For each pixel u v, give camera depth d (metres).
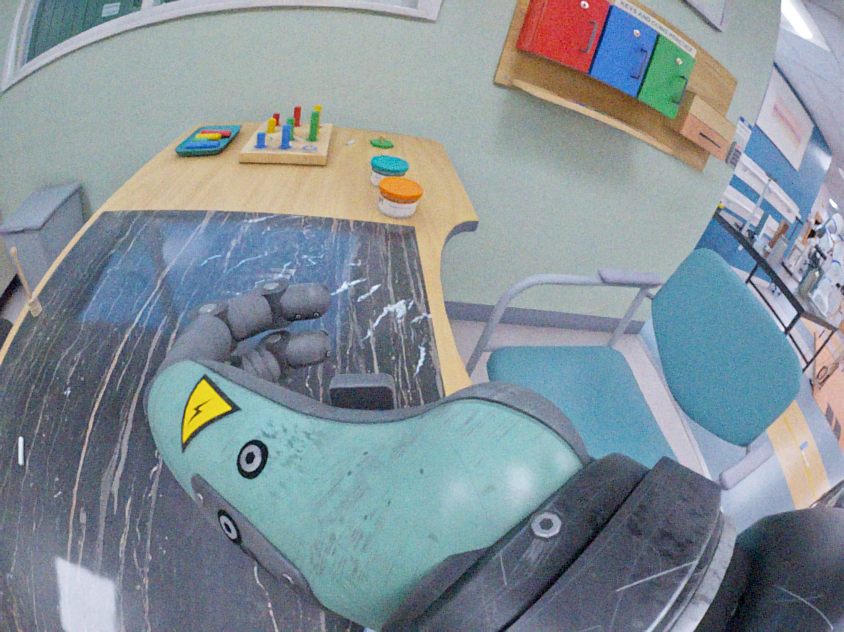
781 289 1.575
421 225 0.625
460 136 1.082
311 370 0.366
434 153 0.931
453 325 1.613
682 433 1.429
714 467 1.303
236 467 0.063
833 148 1.879
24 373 0.228
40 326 0.279
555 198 1.273
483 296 1.571
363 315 0.439
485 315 1.646
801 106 1.719
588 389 0.865
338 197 0.638
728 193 2.588
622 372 0.938
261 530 0.056
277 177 0.656
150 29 0.607
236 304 0.165
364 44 0.838
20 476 0.153
